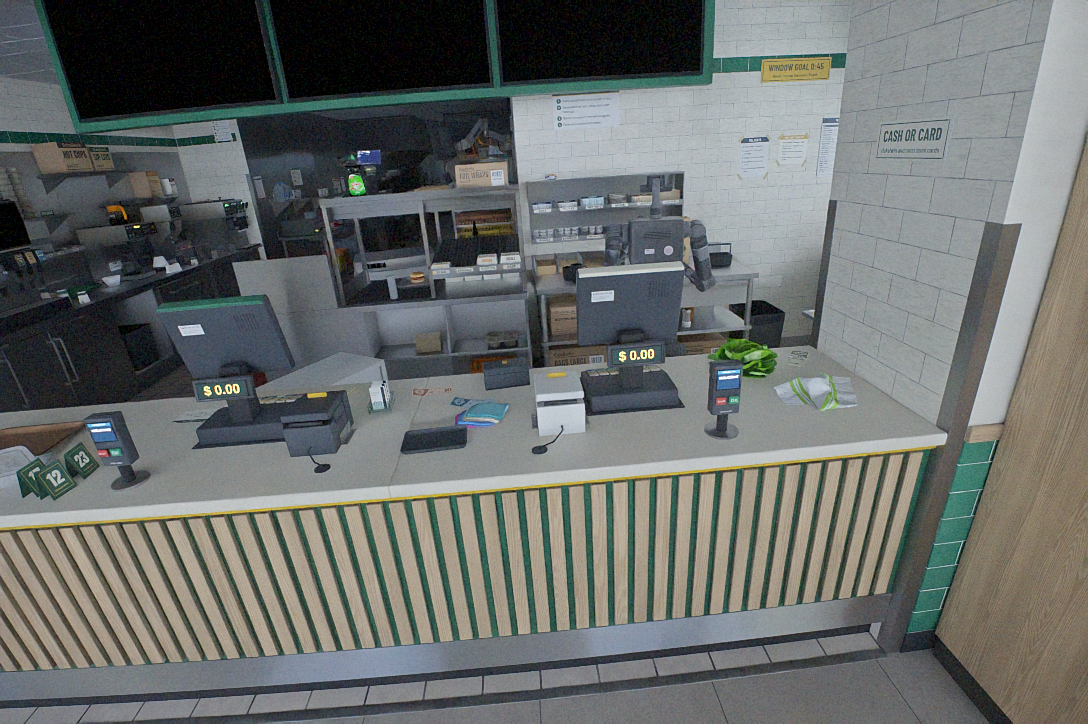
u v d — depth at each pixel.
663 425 1.578
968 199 1.292
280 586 1.510
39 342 3.456
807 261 4.096
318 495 1.366
